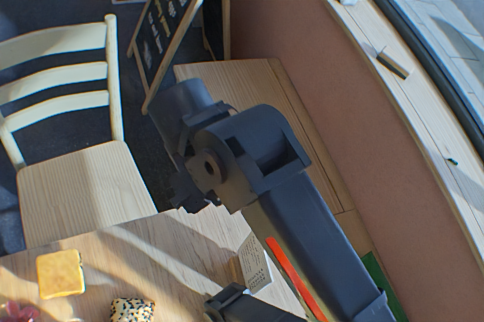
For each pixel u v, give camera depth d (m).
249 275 0.657
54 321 0.550
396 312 1.072
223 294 0.552
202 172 0.280
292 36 1.291
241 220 0.758
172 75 1.738
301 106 1.349
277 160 0.275
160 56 1.381
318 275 0.267
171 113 0.302
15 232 1.194
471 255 0.885
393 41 1.029
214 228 0.729
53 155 1.360
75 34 0.679
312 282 0.268
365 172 1.172
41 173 0.898
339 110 1.194
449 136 0.934
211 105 0.306
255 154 0.257
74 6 1.683
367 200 1.203
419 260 1.062
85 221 0.904
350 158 1.219
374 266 1.116
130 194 0.981
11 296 0.533
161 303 0.636
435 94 0.993
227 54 1.445
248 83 1.298
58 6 1.644
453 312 0.986
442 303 1.018
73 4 1.686
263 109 0.274
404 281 1.145
